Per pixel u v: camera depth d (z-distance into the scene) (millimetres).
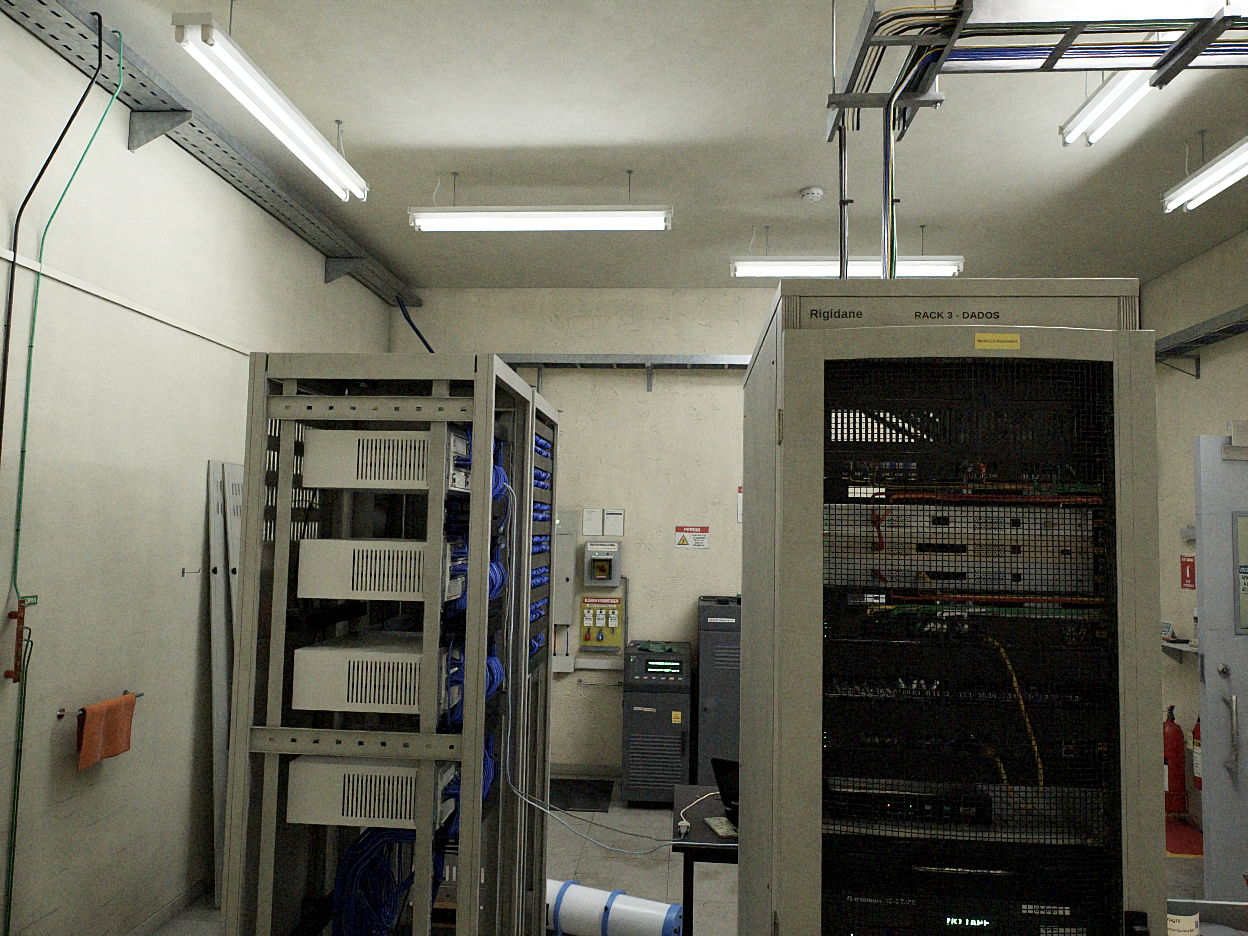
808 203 4333
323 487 2315
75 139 2935
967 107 3324
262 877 2199
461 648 2293
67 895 2955
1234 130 3464
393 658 2251
